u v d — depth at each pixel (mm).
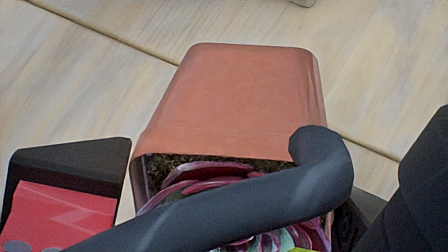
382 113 400
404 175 99
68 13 432
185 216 105
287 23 425
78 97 407
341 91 406
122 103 405
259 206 109
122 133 398
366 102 403
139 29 425
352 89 406
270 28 424
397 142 393
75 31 426
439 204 90
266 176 113
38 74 414
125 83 411
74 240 213
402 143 392
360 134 395
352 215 253
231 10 430
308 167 115
